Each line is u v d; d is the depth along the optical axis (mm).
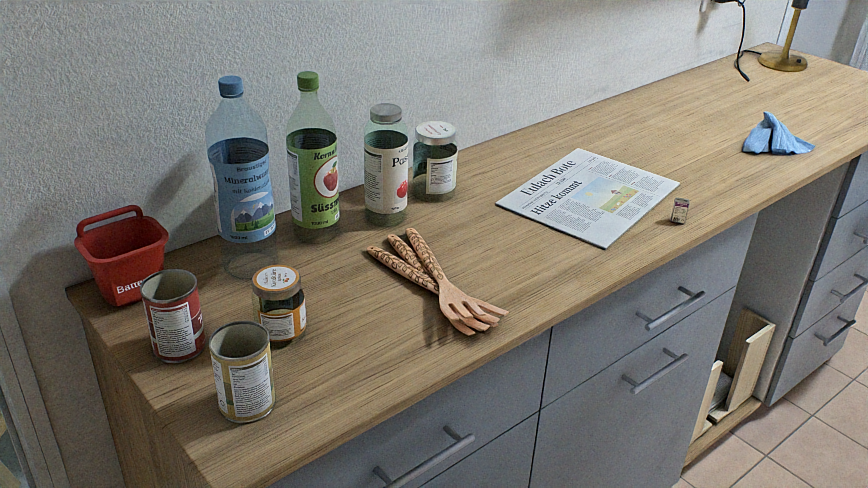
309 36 1333
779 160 1706
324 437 1004
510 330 1195
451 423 1195
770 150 1745
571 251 1381
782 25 2374
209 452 978
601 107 1915
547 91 1805
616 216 1475
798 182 1629
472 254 1363
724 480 2119
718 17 2135
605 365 1452
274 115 1357
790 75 2135
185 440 993
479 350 1154
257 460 970
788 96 2011
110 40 1125
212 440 994
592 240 1402
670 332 1578
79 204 1203
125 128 1196
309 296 1248
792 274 2057
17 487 2018
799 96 2013
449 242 1392
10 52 1049
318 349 1144
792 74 2142
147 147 1233
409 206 1492
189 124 1261
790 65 2153
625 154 1706
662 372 1532
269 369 1007
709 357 1781
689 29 2070
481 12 1564
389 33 1439
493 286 1287
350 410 1045
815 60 2240
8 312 1200
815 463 2181
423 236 1406
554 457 1486
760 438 2251
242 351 1044
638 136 1784
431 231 1421
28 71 1073
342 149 1489
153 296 1111
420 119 1585
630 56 1954
